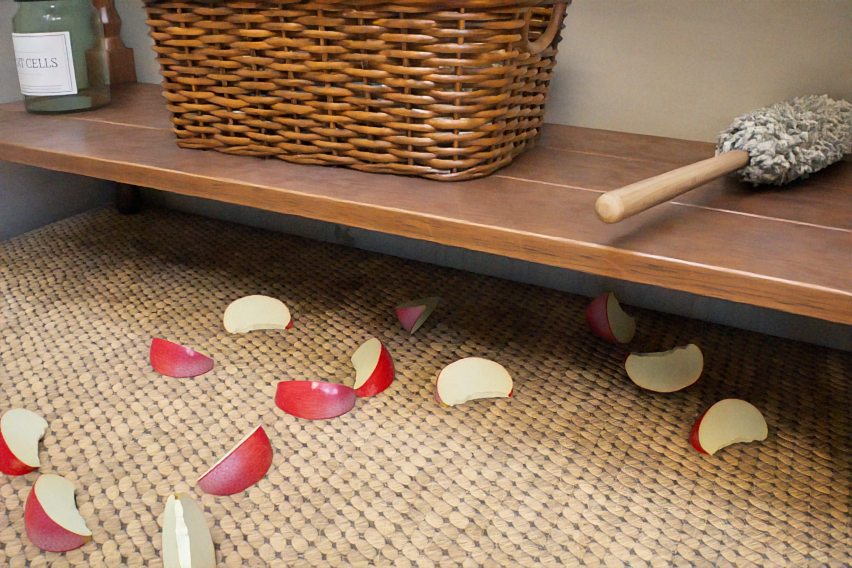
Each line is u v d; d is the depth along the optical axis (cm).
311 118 54.0
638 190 38.5
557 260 41.6
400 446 54.1
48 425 55.6
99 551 43.4
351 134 52.9
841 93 62.3
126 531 45.2
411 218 45.3
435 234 44.9
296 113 53.9
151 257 88.4
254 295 71.8
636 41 69.3
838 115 54.8
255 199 51.0
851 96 62.0
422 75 48.4
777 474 50.9
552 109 75.7
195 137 60.1
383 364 61.2
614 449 53.9
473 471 51.5
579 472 51.4
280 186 50.1
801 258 38.7
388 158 52.4
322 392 56.9
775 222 44.3
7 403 58.2
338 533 45.6
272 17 51.1
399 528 46.1
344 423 56.8
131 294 78.4
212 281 81.9
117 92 88.9
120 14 100.0
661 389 60.5
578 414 58.2
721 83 67.0
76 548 43.5
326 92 51.7
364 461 52.4
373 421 57.1
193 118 58.3
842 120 54.3
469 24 46.3
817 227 43.6
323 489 49.5
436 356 66.7
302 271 84.8
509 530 46.0
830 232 42.8
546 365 65.4
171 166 55.1
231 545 44.4
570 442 54.7
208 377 62.8
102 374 62.9
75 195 102.7
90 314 73.7
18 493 48.0
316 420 57.1
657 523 46.5
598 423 57.0
